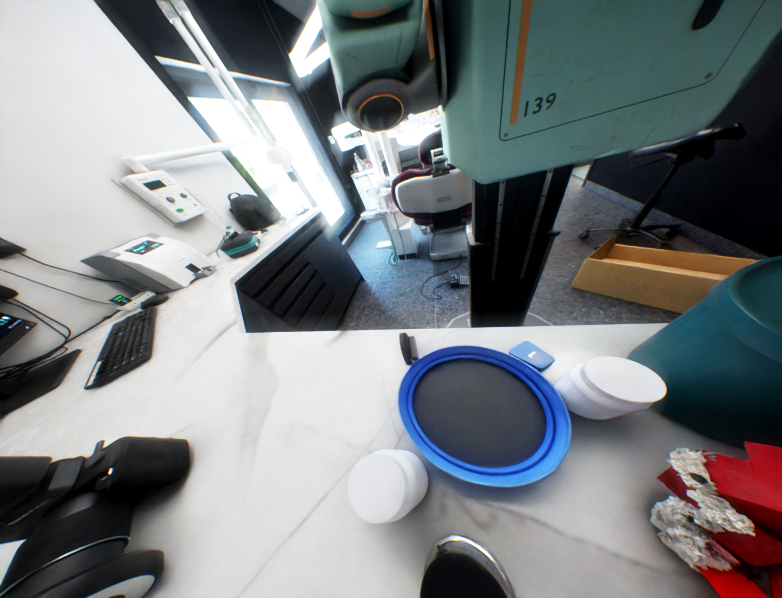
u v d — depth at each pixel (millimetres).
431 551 183
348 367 364
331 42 203
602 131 262
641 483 184
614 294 1272
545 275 1589
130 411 425
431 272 2024
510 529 184
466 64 233
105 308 909
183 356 526
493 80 236
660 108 241
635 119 250
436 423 259
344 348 401
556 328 317
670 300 1098
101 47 980
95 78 952
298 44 1500
